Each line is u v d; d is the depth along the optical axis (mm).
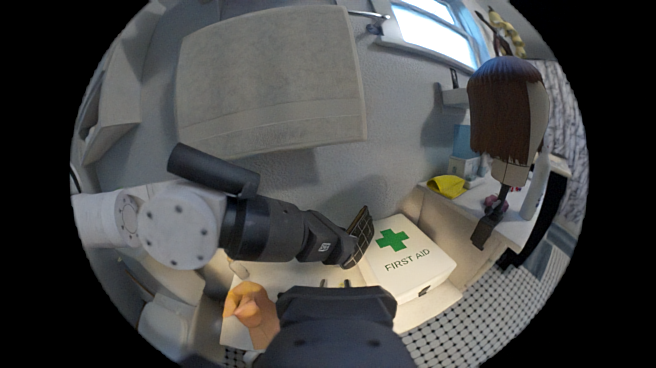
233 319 181
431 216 457
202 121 217
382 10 231
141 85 164
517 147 97
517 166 127
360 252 283
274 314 220
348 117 272
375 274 251
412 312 189
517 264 303
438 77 352
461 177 373
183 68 159
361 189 432
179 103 186
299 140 265
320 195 414
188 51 145
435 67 338
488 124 141
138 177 263
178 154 89
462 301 400
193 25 150
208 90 200
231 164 130
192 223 69
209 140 233
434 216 441
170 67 192
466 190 347
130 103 143
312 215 231
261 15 156
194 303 274
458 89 293
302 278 339
